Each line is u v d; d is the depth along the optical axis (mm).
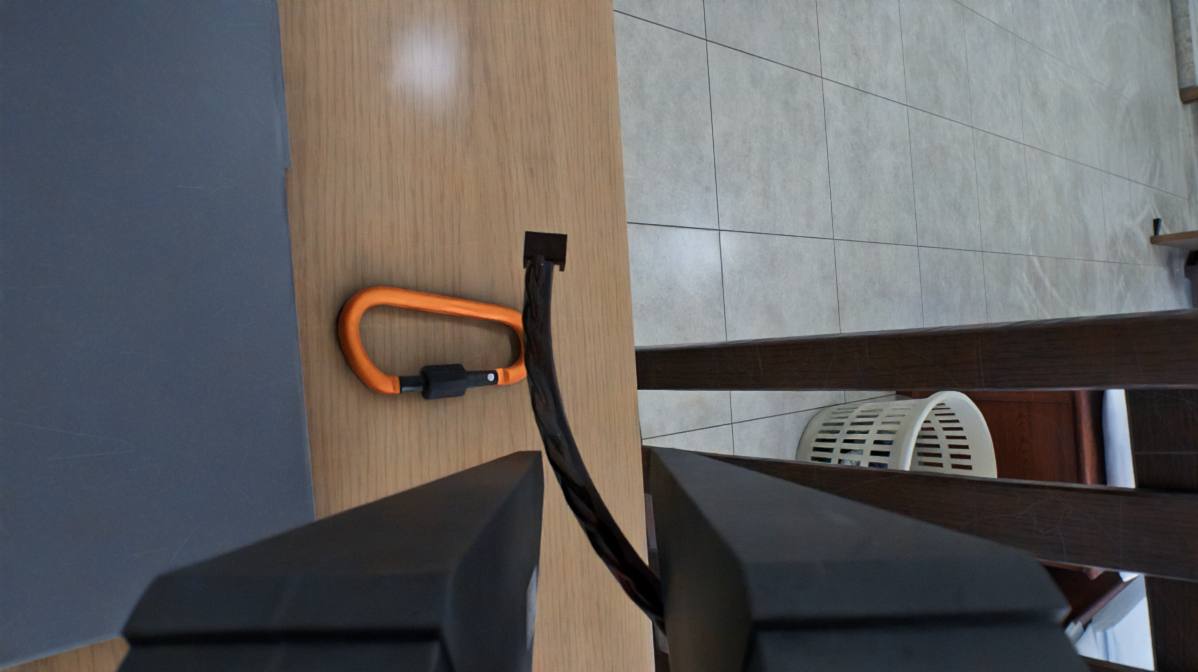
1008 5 2442
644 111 1320
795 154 1607
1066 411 1480
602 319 299
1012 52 2437
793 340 421
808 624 50
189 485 183
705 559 72
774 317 1526
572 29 297
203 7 192
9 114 164
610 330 301
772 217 1541
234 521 190
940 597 51
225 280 192
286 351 200
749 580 52
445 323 253
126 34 180
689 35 1409
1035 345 321
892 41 1916
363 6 241
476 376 249
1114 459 1425
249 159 197
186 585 53
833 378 401
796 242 1590
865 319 1749
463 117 263
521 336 266
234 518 190
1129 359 297
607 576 292
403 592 52
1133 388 299
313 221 227
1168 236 3288
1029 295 2401
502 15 276
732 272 1449
